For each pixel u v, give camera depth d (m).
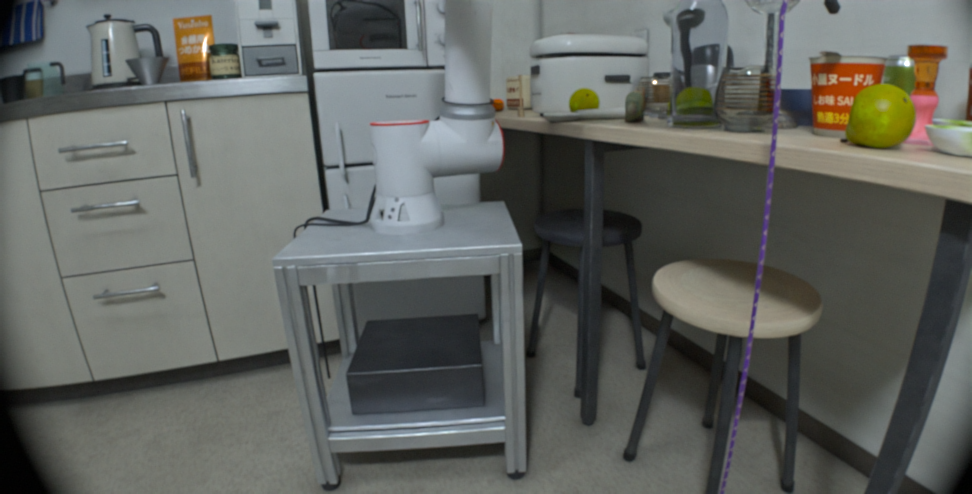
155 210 1.105
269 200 1.209
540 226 1.208
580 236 1.117
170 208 1.118
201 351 1.224
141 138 1.057
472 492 0.907
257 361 1.348
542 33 1.939
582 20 1.650
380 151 0.866
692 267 0.894
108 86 1.188
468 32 0.840
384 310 1.409
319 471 0.892
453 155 0.902
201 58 1.239
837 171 0.444
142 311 1.142
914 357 0.408
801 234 0.969
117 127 1.030
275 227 1.230
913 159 0.385
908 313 0.766
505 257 0.806
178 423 1.097
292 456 1.004
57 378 1.081
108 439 1.014
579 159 1.793
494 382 1.030
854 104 0.457
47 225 1.011
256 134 1.160
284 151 1.196
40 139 0.962
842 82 0.538
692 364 1.318
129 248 1.099
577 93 1.016
